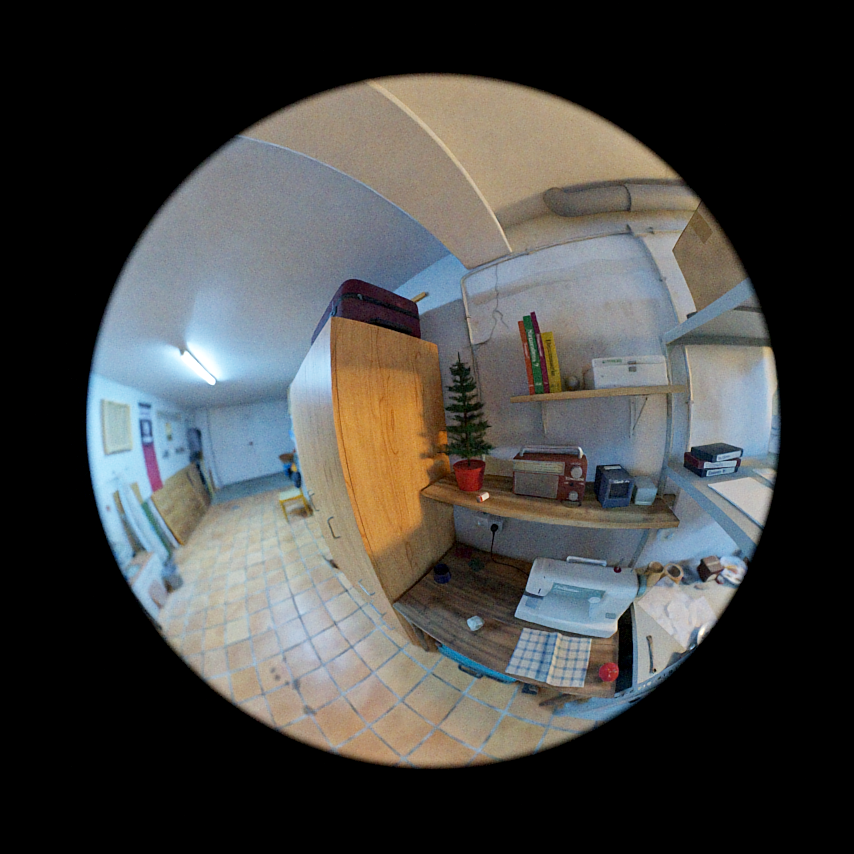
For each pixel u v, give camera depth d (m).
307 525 2.021
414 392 0.713
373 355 0.558
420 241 0.619
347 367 0.483
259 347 1.210
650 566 0.226
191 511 1.077
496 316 0.657
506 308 0.622
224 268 0.296
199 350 0.691
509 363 0.661
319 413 0.554
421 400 0.745
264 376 2.039
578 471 0.388
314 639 0.492
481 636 0.325
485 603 0.472
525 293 0.556
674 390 0.180
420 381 0.744
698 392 0.173
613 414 0.426
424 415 0.757
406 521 0.641
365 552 0.497
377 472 0.557
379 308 0.606
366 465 0.526
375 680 0.304
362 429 0.523
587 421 0.494
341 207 0.331
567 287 0.444
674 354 0.227
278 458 3.846
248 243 0.272
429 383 0.792
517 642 0.266
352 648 0.509
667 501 0.254
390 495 0.591
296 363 1.979
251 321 0.803
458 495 0.619
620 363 0.287
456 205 0.315
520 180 0.236
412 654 0.523
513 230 0.491
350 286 0.507
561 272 0.438
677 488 0.235
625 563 0.341
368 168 0.150
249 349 1.154
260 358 1.439
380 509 0.551
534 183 0.231
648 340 0.291
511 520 0.722
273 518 2.025
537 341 0.431
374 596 0.645
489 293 0.652
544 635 0.256
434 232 0.440
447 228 0.421
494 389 0.720
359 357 0.515
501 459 0.736
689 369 0.187
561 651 0.171
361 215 0.401
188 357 0.610
